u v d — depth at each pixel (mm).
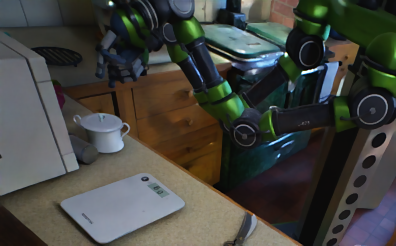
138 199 730
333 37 2601
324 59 2247
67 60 1160
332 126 894
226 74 1666
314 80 2302
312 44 1053
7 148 615
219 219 770
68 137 700
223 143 1975
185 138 1674
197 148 1808
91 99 1161
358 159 1157
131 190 746
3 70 547
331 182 1335
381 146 1154
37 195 692
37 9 1329
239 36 1827
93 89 1121
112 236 638
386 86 763
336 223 1409
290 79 1129
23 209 657
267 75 1140
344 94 1168
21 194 684
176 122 1561
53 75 1089
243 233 741
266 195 2382
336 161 1279
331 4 983
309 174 2736
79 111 967
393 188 2899
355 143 1156
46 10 1355
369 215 2506
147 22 704
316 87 2280
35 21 1345
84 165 797
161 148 1573
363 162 1178
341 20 902
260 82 1147
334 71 2280
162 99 1419
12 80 564
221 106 873
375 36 826
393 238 2100
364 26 842
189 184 839
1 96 564
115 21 672
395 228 2463
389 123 1083
